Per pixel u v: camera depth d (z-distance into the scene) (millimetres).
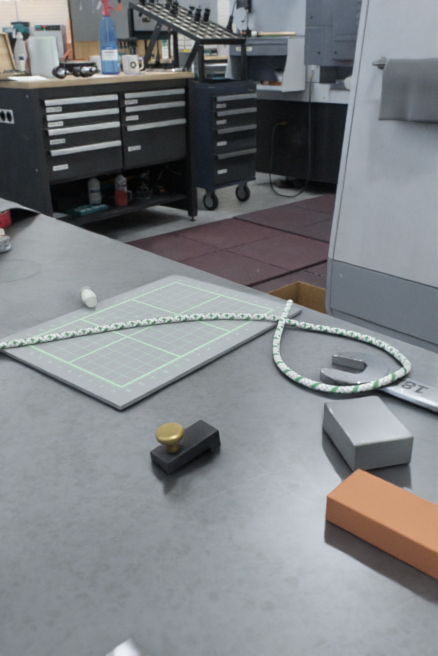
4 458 316
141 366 397
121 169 3657
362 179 1616
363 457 297
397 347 423
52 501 285
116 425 342
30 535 266
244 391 373
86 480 299
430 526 248
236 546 258
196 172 4337
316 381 382
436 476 297
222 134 4200
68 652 214
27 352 419
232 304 490
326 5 2120
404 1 1403
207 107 4094
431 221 1504
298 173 4885
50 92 3149
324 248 3491
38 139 3148
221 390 374
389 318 1674
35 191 3279
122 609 230
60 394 373
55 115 3191
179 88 3799
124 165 3635
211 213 4345
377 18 1462
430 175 1473
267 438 328
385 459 301
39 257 619
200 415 350
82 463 311
